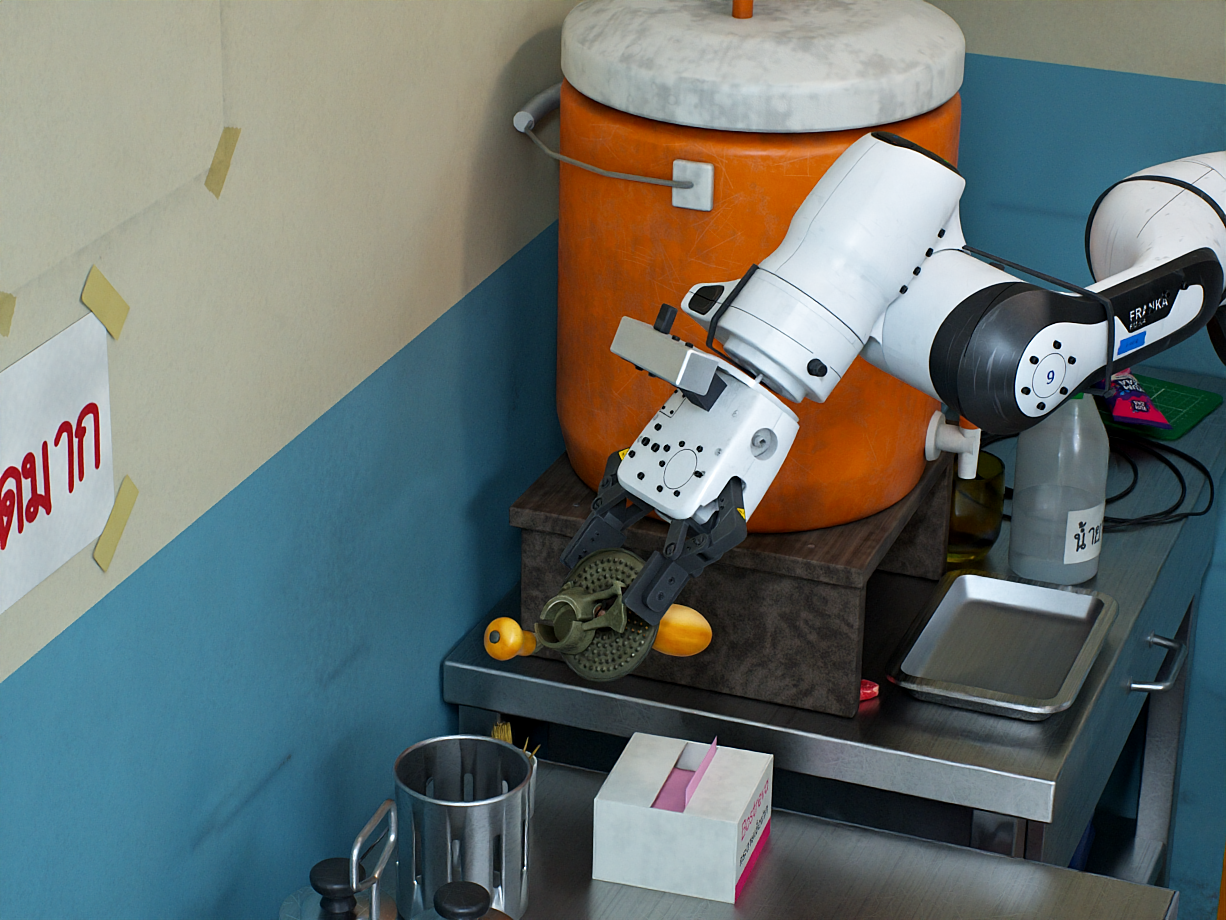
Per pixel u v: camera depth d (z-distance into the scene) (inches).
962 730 97.20
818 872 93.77
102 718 79.14
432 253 94.98
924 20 95.16
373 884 81.19
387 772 98.32
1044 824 97.59
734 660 98.46
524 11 99.01
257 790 89.00
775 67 91.09
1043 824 97.59
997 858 94.73
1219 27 120.08
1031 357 78.67
